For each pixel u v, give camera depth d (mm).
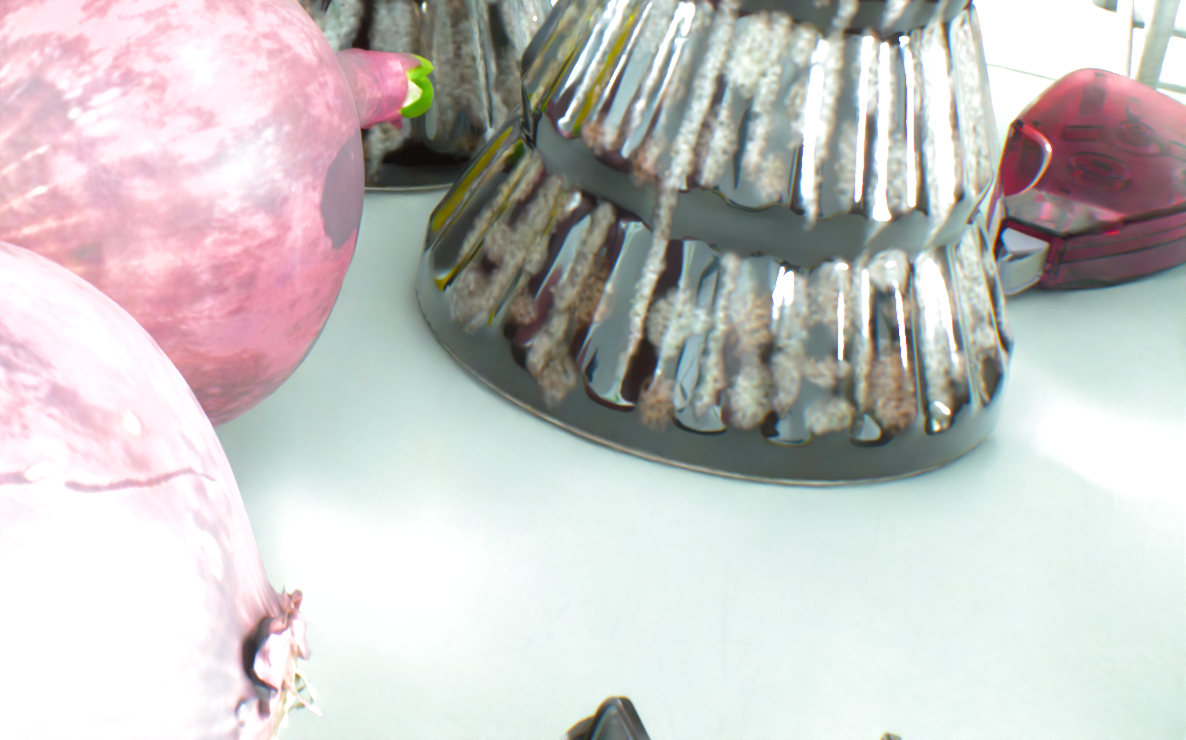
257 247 391
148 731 298
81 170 383
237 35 393
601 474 437
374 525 415
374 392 450
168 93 386
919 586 421
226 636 306
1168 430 474
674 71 437
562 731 377
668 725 382
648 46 441
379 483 426
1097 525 443
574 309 446
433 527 417
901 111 436
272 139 390
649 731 380
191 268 387
